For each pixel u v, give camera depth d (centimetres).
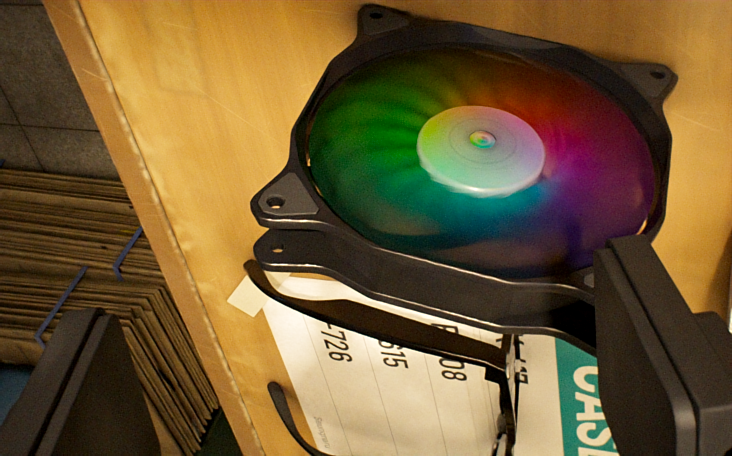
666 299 11.1
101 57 40.9
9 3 169.3
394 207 27.8
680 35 31.2
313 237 28.2
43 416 10.9
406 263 25.4
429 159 28.8
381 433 55.5
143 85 41.0
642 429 11.2
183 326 176.0
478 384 48.9
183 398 179.2
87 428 11.6
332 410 55.4
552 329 26.1
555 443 50.5
